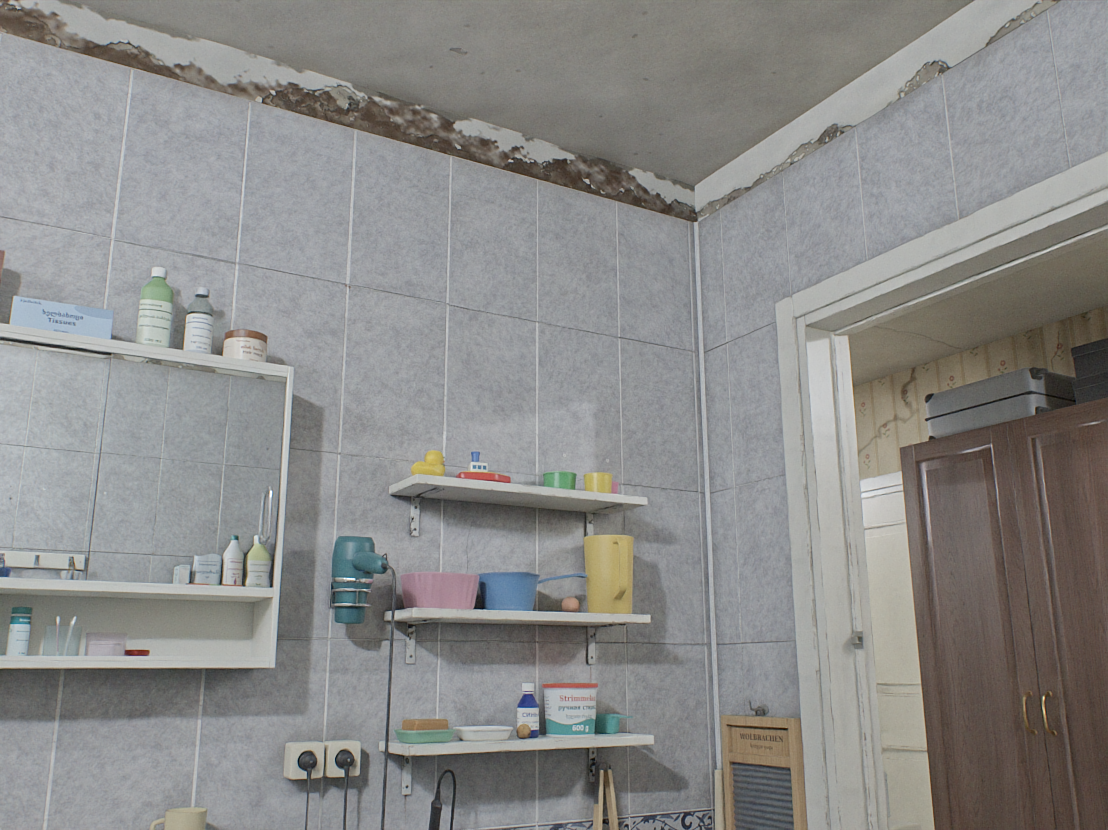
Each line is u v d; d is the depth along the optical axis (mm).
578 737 2203
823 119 2512
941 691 3762
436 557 2273
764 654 2449
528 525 2413
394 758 2123
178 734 1922
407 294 2383
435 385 2367
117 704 1880
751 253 2681
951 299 3876
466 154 2569
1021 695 3471
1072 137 1897
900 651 4607
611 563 2338
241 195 2226
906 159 2249
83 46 2126
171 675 1938
